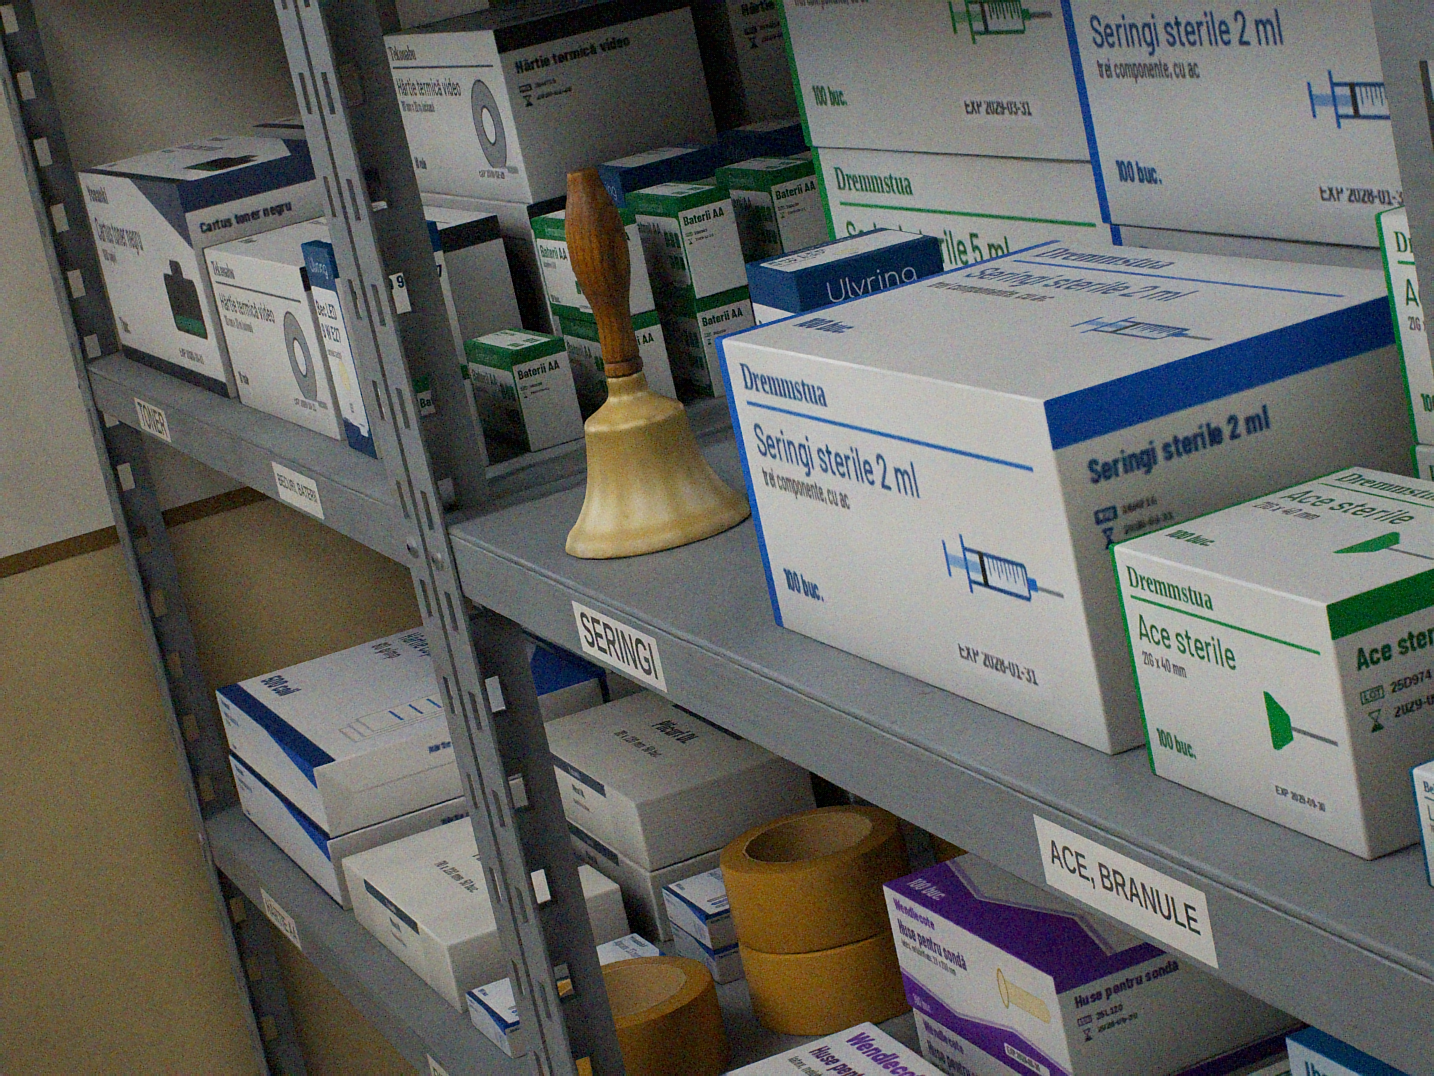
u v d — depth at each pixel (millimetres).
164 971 2499
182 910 2498
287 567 2492
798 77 1493
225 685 2487
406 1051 1938
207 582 2471
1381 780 819
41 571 2423
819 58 1463
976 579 1005
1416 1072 768
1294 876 824
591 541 1357
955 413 984
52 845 2454
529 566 1378
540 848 1564
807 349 1094
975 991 1500
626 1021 1700
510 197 1836
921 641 1060
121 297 2281
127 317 2281
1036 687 986
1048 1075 1445
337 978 2086
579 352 1678
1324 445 964
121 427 2398
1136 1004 1428
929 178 1395
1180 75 1129
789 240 1659
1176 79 1132
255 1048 2491
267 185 2014
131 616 2453
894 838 1751
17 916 2451
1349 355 963
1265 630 838
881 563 1073
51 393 2408
